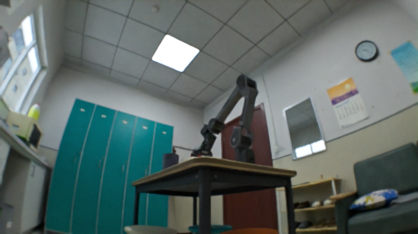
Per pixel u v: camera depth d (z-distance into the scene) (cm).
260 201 215.6
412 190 67.6
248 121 73.3
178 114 364.9
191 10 196.2
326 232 133.2
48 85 216.7
